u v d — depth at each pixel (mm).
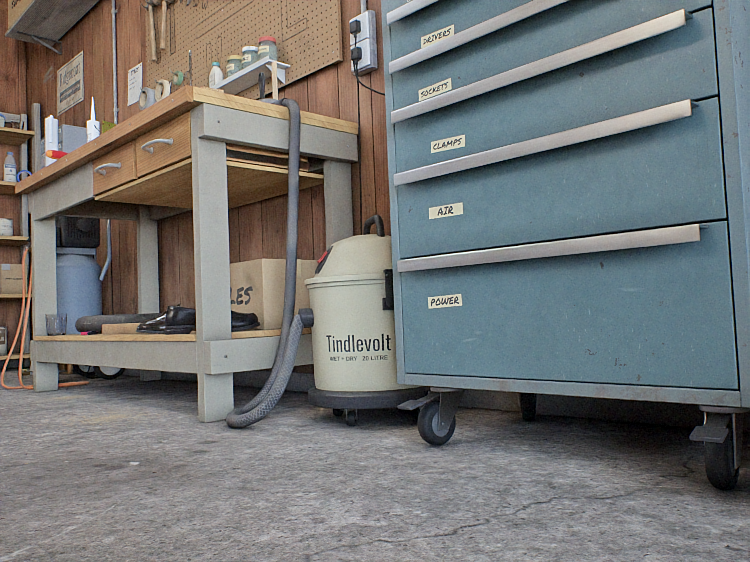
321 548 778
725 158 916
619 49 1028
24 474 1237
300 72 2378
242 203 2560
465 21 1250
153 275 3199
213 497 1022
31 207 2868
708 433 903
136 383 3022
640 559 705
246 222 2678
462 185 1253
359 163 2104
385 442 1401
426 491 1006
